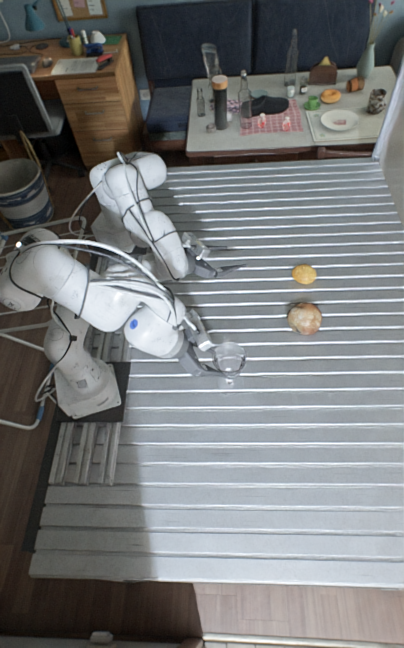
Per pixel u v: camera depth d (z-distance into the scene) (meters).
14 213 2.735
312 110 2.171
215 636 1.529
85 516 0.949
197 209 1.530
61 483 0.976
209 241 1.429
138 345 0.753
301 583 0.854
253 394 1.091
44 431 2.044
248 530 0.918
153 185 1.066
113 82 2.670
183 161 3.246
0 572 1.704
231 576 0.860
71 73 2.636
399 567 0.847
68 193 3.126
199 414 1.071
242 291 1.292
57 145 3.317
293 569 0.859
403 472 0.951
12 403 2.146
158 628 1.556
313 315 1.151
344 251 1.355
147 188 1.065
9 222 2.848
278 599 1.579
